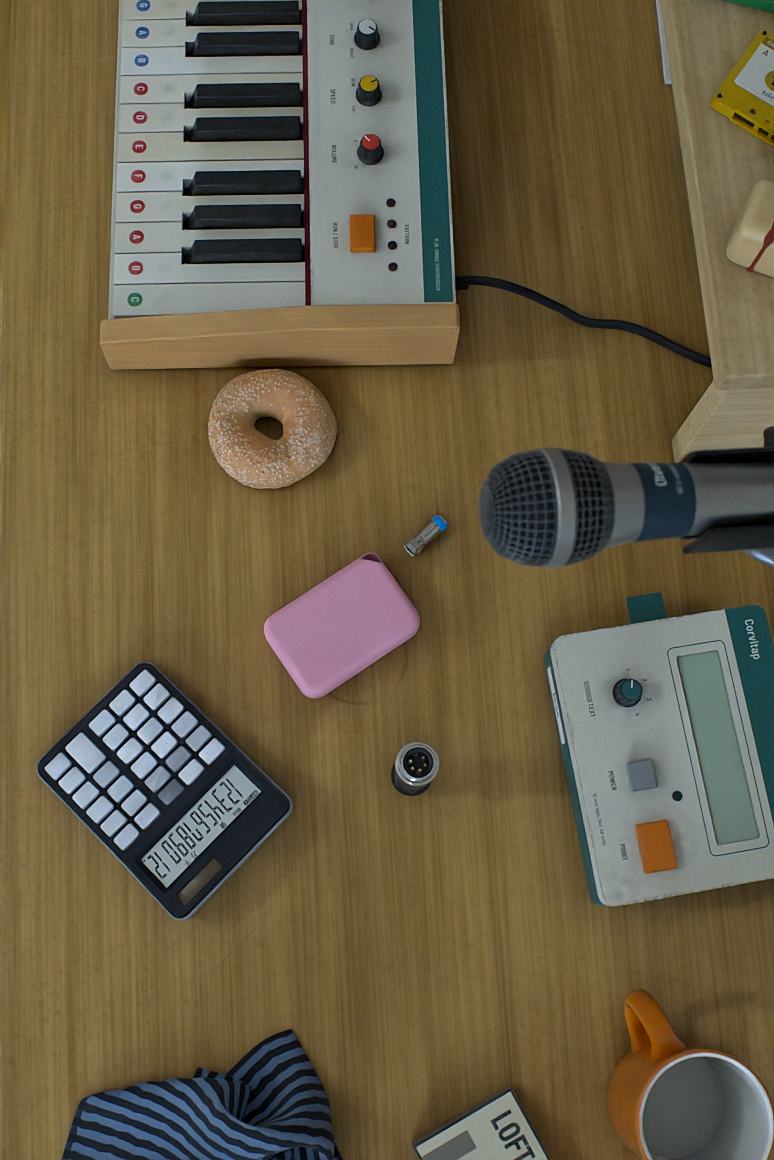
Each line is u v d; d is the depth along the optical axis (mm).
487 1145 784
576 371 921
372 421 909
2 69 1808
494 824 846
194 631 872
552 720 862
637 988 823
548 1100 807
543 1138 801
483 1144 784
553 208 951
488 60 979
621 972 825
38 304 925
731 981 825
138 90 914
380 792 849
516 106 970
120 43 943
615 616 880
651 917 834
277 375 889
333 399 912
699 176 775
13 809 842
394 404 912
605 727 814
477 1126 787
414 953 826
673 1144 795
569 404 915
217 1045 811
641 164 961
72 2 985
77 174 950
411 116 894
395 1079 808
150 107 912
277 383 886
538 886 837
